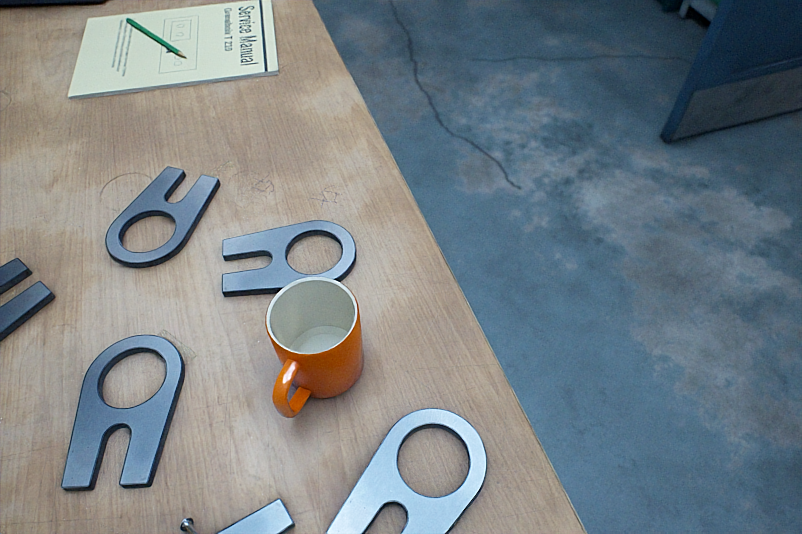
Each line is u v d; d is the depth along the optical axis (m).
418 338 0.569
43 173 0.718
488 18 2.401
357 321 0.476
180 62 0.849
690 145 1.911
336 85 0.821
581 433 1.322
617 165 1.857
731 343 1.459
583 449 1.299
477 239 1.676
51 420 0.522
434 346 0.563
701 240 1.664
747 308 1.522
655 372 1.413
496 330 1.490
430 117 2.015
